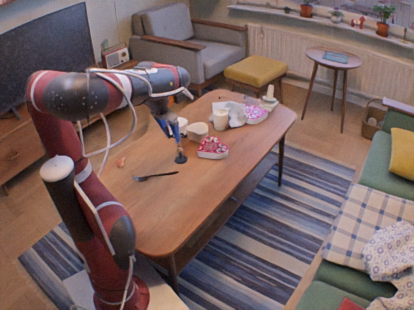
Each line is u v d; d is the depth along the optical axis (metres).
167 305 0.972
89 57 2.291
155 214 1.096
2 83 1.741
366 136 2.209
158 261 1.270
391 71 2.215
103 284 0.822
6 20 1.731
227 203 1.524
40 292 1.325
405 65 2.095
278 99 2.778
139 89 0.735
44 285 1.359
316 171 1.969
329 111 2.582
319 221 1.636
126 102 0.722
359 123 2.414
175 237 1.010
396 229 0.972
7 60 1.711
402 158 1.227
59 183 0.608
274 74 2.359
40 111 0.681
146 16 2.514
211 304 1.294
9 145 1.775
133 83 0.716
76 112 0.603
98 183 0.916
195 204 1.127
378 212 1.058
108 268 0.793
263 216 1.703
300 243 1.531
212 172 1.261
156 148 1.411
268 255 1.492
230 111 1.611
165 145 1.426
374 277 0.817
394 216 1.025
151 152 1.389
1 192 1.947
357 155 2.078
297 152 2.142
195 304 1.298
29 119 1.852
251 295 1.317
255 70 2.357
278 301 1.277
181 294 1.344
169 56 2.477
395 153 1.277
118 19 2.600
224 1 2.958
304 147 2.189
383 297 0.816
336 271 0.931
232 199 1.543
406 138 1.333
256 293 1.323
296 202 1.767
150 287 1.032
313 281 0.990
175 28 2.771
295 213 1.701
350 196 1.136
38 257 1.503
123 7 2.586
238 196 1.557
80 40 2.158
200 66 2.392
